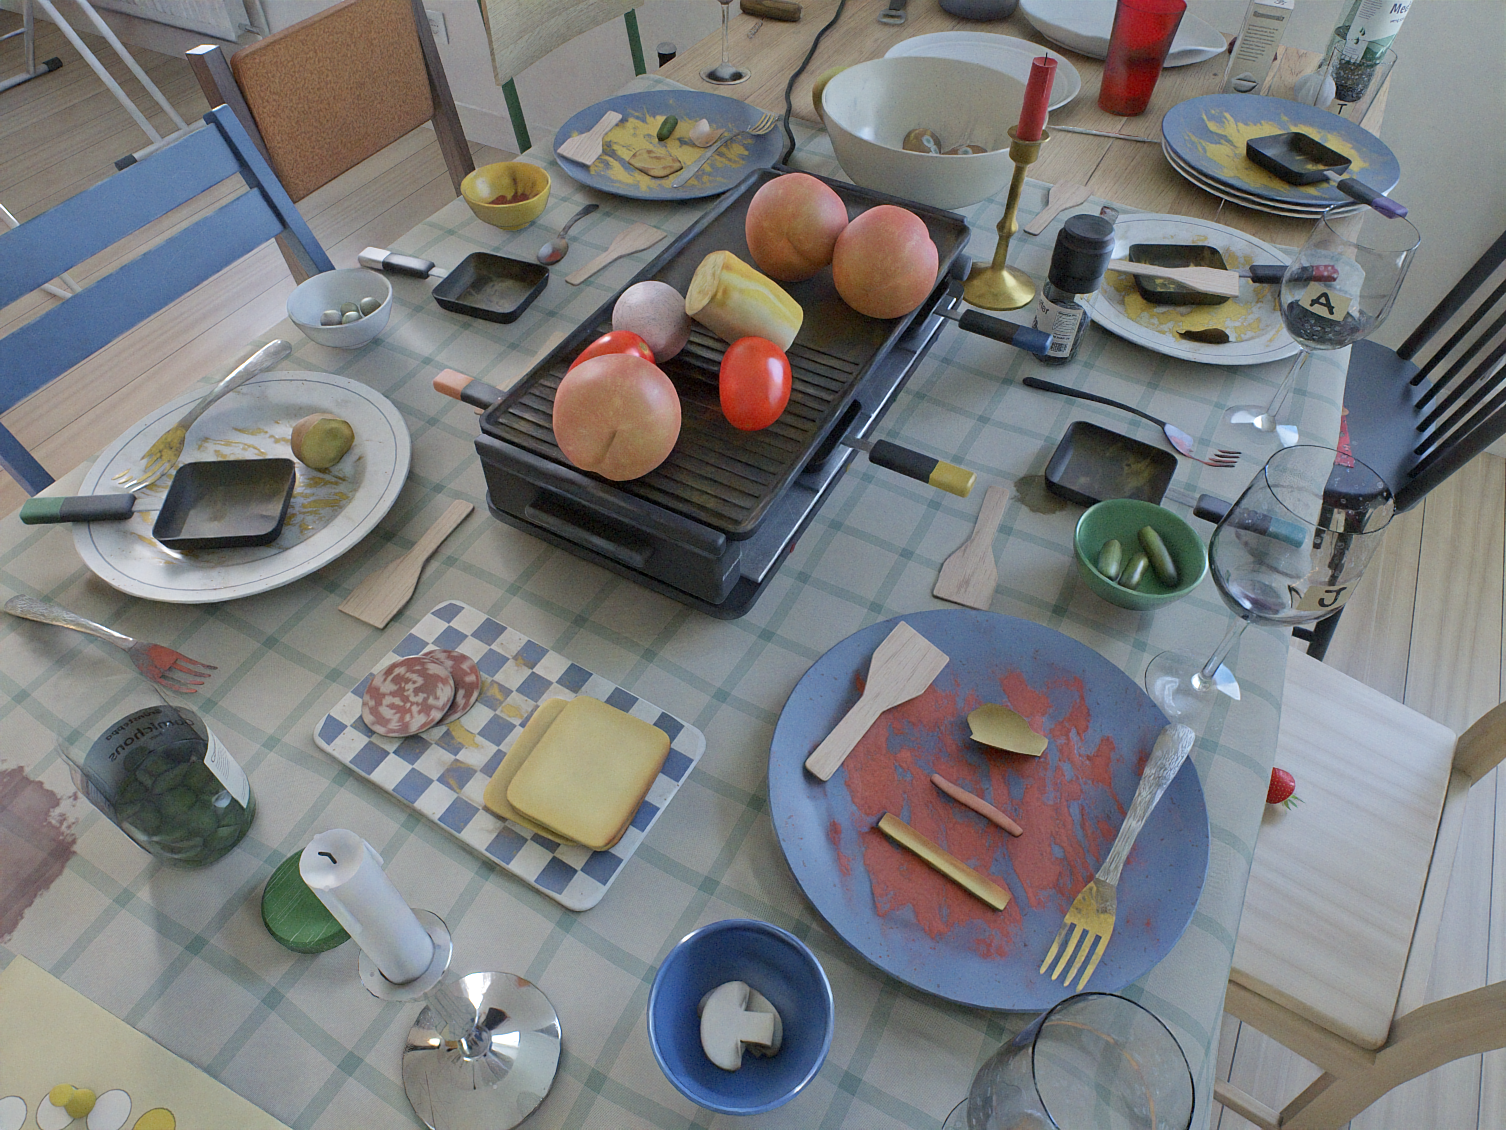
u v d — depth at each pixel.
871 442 0.749
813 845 0.572
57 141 2.739
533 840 0.584
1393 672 1.581
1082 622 0.702
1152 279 0.973
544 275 0.963
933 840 0.583
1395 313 1.860
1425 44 1.554
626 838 0.586
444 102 1.455
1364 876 0.887
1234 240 1.007
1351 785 0.948
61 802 0.600
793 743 0.614
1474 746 0.956
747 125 1.172
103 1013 0.515
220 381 0.863
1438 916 0.883
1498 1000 0.692
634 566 0.682
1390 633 1.633
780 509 0.724
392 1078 0.502
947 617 0.677
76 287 2.119
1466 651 1.610
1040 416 0.850
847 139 0.982
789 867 0.557
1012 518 0.769
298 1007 0.524
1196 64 1.352
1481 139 1.602
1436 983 1.255
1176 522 0.712
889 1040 0.517
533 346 0.906
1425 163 1.667
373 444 0.790
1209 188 1.074
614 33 2.293
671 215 1.061
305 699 0.652
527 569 0.729
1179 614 0.708
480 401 0.771
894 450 0.737
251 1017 0.520
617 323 0.709
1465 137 1.612
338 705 0.644
